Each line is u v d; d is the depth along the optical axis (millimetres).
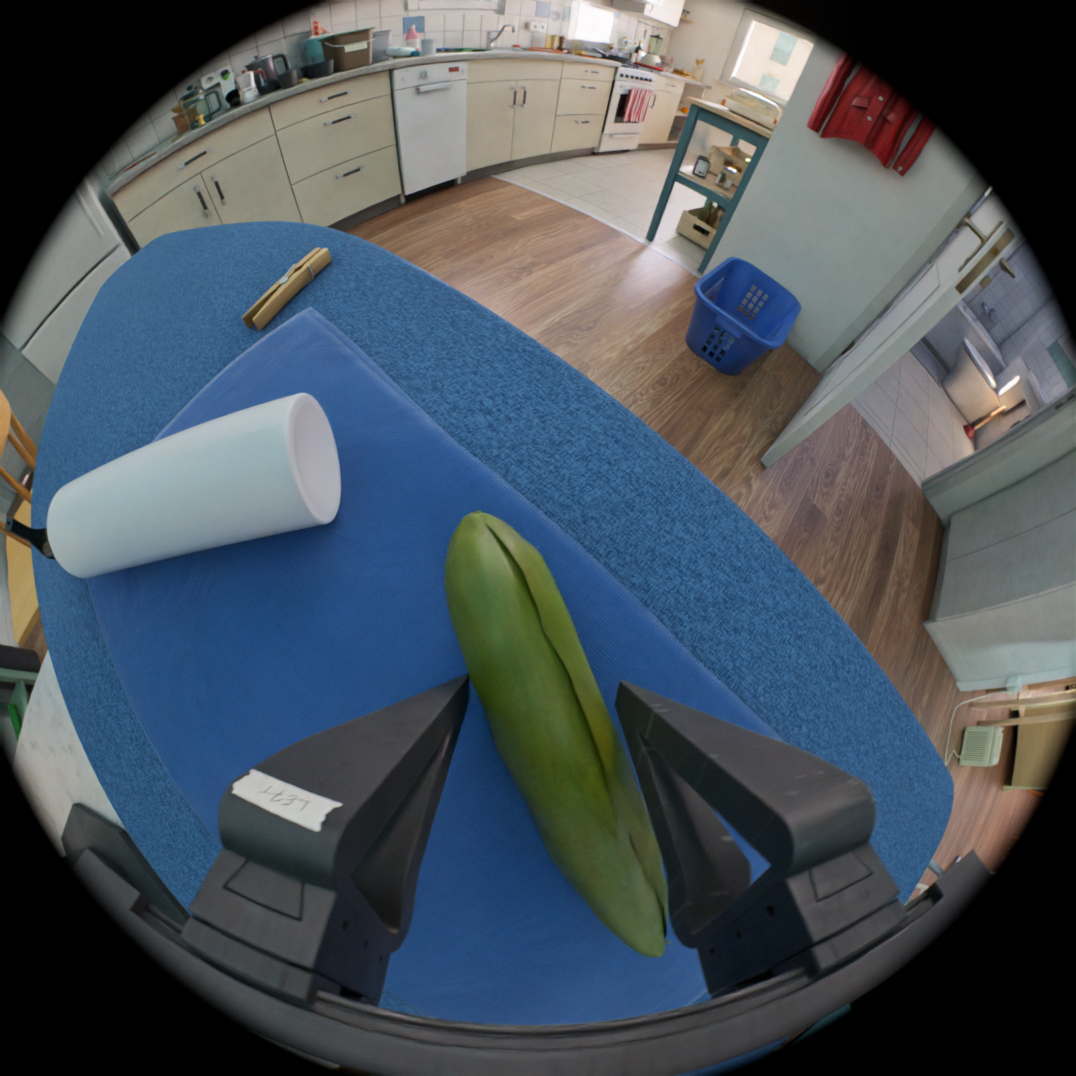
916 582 1147
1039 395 721
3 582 626
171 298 173
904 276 799
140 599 111
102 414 138
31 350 435
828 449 1289
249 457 91
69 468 124
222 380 148
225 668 110
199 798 90
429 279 183
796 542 1128
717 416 1255
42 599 98
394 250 1424
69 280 444
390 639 122
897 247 743
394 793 51
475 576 99
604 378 1250
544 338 1287
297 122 768
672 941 90
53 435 129
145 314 168
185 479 86
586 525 144
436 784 76
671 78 1556
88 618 104
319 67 581
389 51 758
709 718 76
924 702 976
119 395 144
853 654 137
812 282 1160
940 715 959
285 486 96
